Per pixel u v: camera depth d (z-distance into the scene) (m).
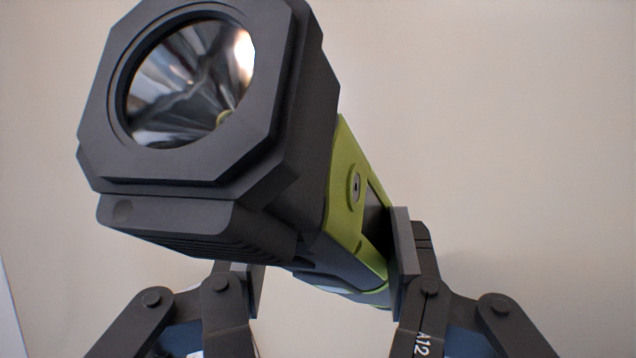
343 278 0.159
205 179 0.076
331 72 0.106
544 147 0.250
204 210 0.079
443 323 0.125
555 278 0.255
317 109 0.099
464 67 0.272
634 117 0.223
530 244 0.261
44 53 0.641
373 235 0.154
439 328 0.124
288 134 0.078
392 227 0.160
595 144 0.235
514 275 0.269
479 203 0.277
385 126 0.311
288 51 0.081
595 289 0.243
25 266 0.801
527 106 0.253
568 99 0.240
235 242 0.084
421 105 0.293
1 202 0.839
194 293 0.142
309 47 0.085
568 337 0.255
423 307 0.129
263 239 0.088
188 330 0.135
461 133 0.279
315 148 0.099
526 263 0.264
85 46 0.564
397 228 0.159
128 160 0.082
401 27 0.295
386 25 0.301
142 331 0.124
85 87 0.577
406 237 0.155
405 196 0.308
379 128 0.315
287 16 0.082
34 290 0.788
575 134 0.240
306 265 0.132
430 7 0.281
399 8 0.294
